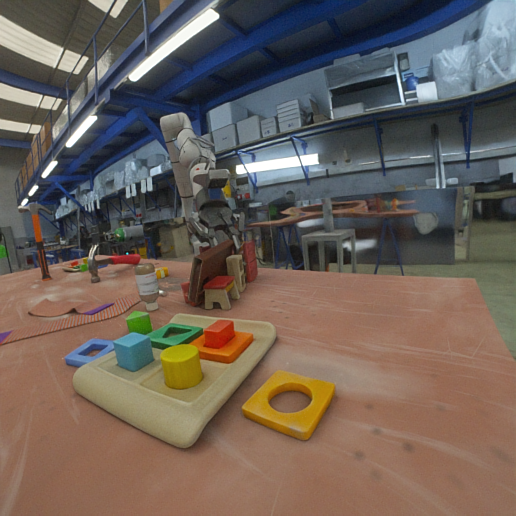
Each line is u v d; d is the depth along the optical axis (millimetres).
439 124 2701
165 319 408
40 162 6562
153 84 3881
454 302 312
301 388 202
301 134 3500
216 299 427
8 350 301
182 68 3393
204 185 580
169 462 138
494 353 189
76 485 123
